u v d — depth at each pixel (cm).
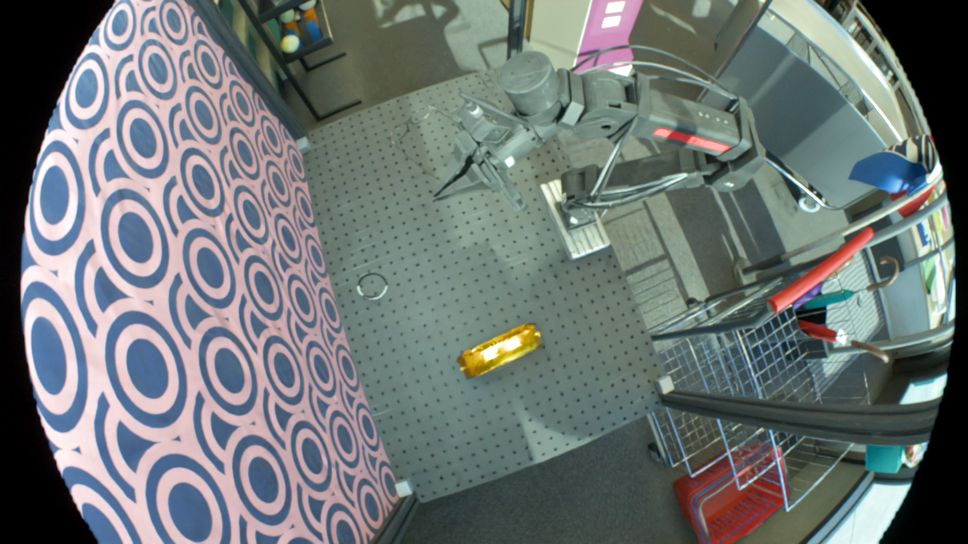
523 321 76.0
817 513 97.0
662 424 143.3
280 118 72.9
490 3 189.3
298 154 81.9
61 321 13.2
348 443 56.3
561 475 139.9
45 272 11.6
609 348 74.8
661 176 54.8
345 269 79.5
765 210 162.5
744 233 159.9
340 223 80.5
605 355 74.5
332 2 193.3
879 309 150.1
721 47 143.4
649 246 158.5
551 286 77.4
